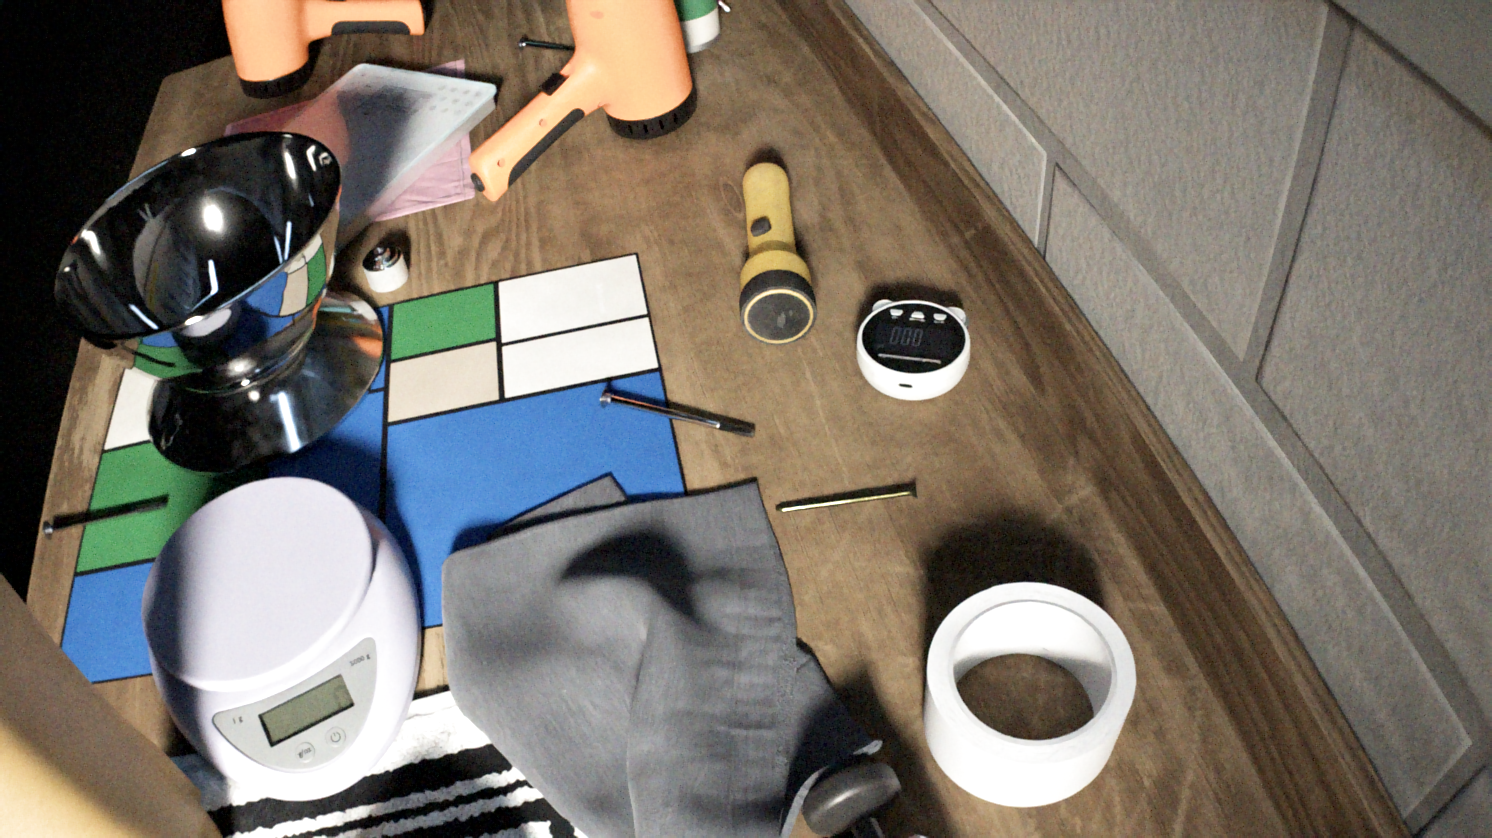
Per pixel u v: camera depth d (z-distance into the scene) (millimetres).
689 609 574
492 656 569
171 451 707
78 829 386
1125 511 608
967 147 759
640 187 888
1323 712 447
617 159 919
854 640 590
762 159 902
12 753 355
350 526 611
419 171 921
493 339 774
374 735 546
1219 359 509
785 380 727
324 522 615
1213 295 499
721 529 641
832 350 742
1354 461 416
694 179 890
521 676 558
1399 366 374
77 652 609
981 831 509
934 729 522
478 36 1108
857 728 546
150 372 634
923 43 784
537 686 554
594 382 736
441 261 844
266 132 732
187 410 705
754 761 528
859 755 500
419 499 678
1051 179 643
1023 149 669
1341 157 377
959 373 698
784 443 690
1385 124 346
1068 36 568
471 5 1165
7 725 357
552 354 758
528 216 874
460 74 1050
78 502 699
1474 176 308
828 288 786
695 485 672
